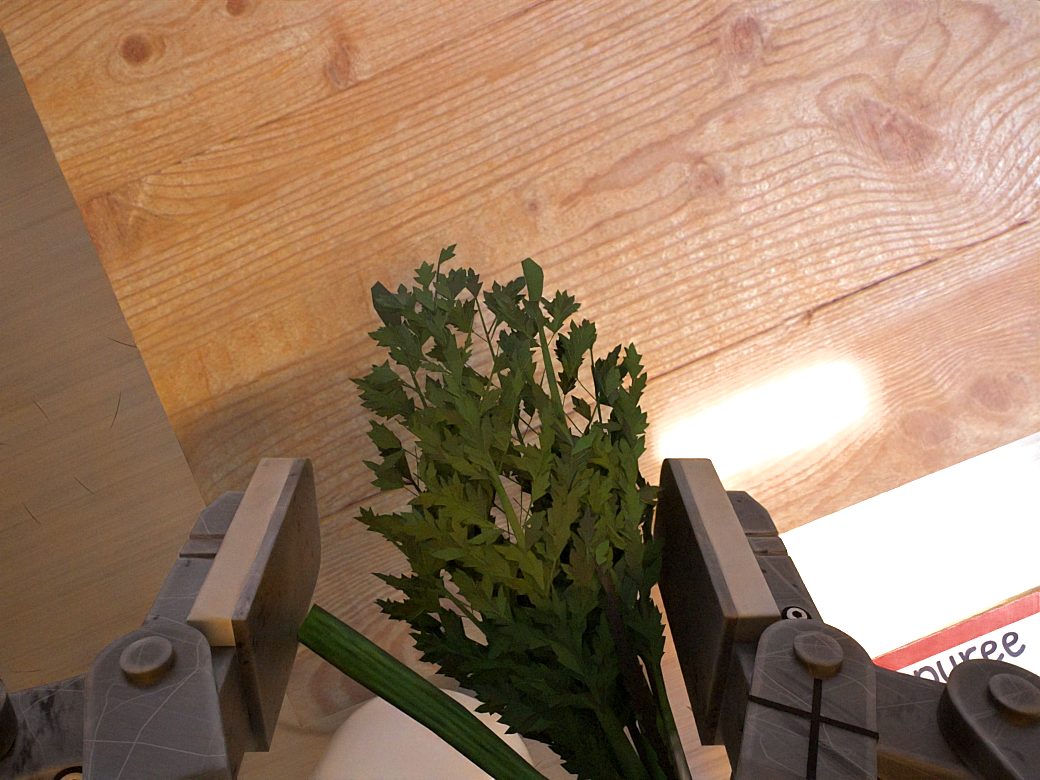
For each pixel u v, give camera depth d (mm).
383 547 238
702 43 229
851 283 231
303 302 236
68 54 235
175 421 238
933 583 237
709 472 121
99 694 81
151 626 89
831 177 230
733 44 229
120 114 235
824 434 233
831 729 79
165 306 237
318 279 235
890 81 228
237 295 236
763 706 81
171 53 234
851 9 228
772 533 114
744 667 92
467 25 231
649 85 230
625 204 232
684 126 230
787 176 230
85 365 241
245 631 92
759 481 234
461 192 233
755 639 96
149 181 235
